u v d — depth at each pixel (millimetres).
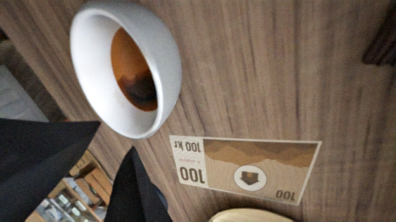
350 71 111
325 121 131
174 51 124
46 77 247
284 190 182
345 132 130
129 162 92
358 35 102
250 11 115
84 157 1808
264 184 188
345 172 146
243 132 164
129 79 154
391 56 99
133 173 83
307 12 105
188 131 192
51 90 260
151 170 268
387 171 134
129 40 133
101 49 140
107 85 158
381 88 110
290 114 138
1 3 206
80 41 127
